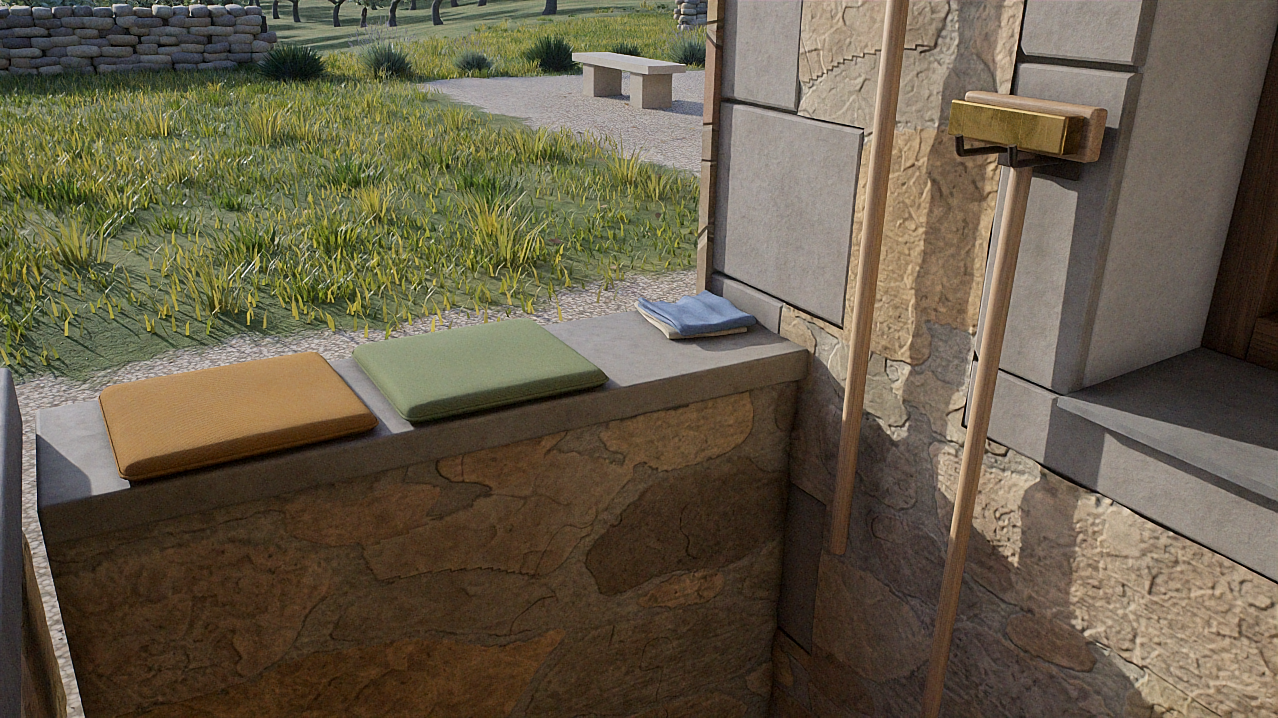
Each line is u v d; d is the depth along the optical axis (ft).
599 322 5.898
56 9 44.212
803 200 5.346
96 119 32.055
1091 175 3.816
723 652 6.086
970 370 4.528
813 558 5.821
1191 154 3.936
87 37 44.869
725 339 5.659
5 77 43.202
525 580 5.164
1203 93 3.845
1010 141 3.808
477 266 17.057
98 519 3.930
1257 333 4.199
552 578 5.267
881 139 4.550
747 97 5.627
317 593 4.579
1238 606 3.590
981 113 3.907
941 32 4.345
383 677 4.920
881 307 4.959
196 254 17.797
